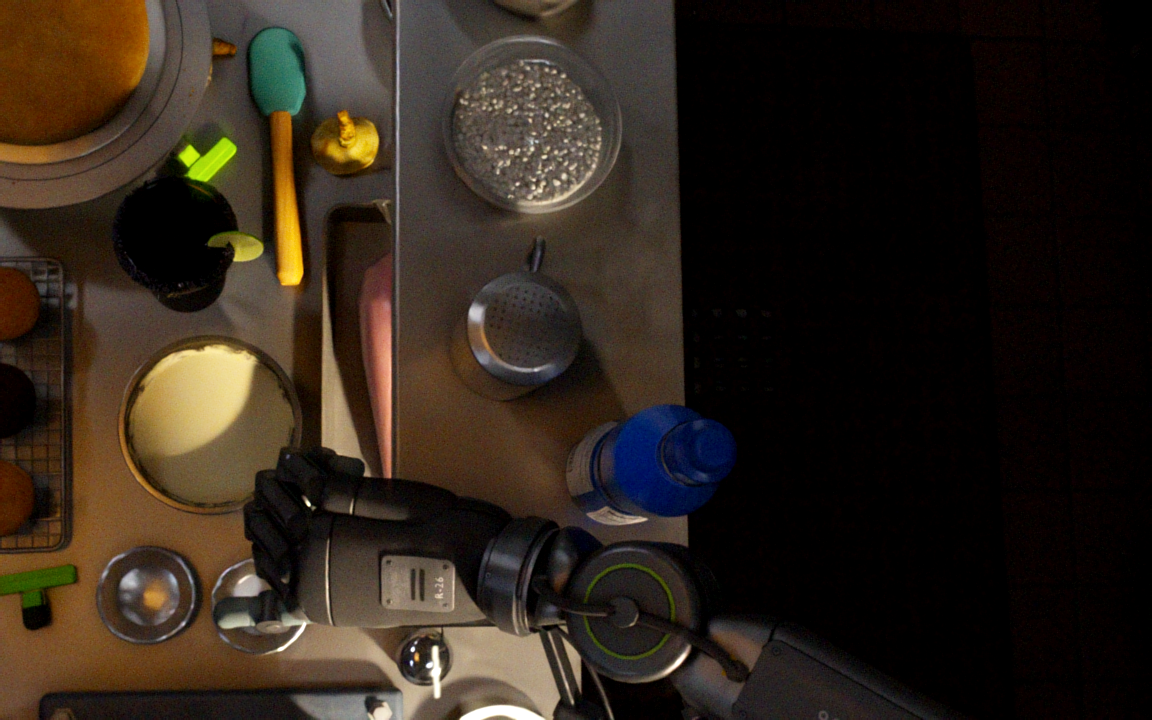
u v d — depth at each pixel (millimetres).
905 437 2375
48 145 1222
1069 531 2409
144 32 1216
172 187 1179
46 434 1306
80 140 1227
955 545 2363
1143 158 2518
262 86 1364
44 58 1196
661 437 788
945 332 2408
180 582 1302
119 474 1311
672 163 1002
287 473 806
